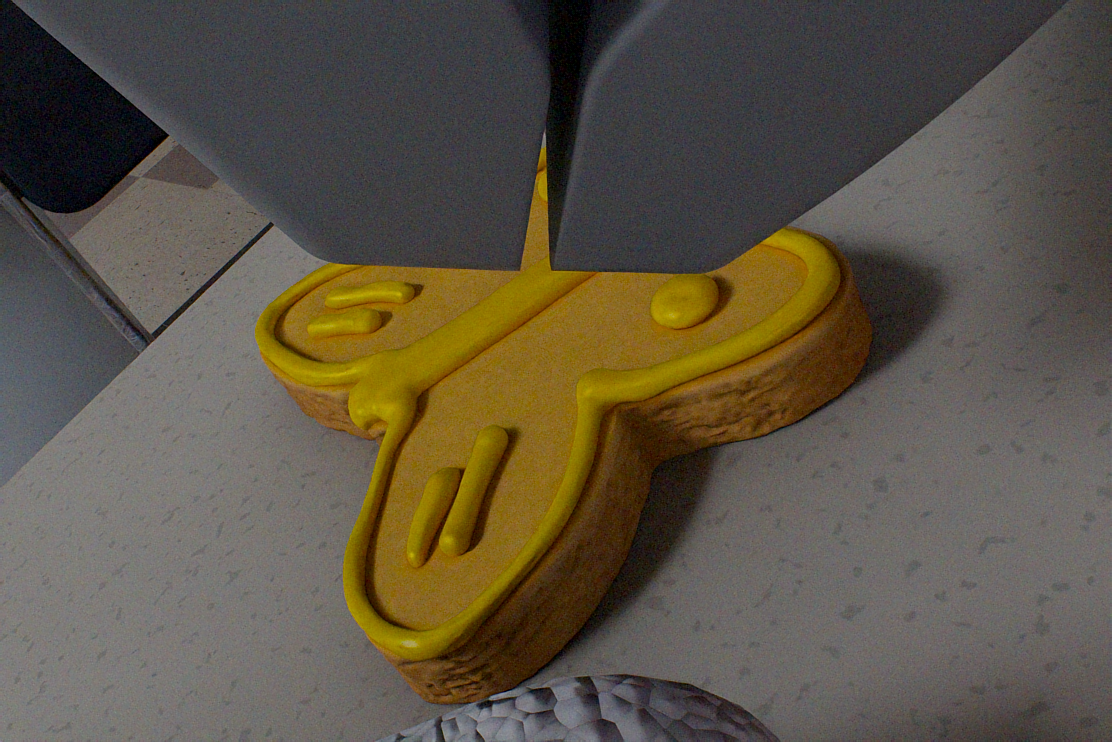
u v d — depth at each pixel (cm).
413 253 8.4
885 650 10.3
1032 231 13.1
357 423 14.3
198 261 207.8
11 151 73.2
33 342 86.0
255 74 6.4
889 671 10.1
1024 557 10.3
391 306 16.1
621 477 12.3
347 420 15.8
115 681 14.6
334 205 7.7
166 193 238.3
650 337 13.1
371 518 12.9
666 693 7.4
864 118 6.8
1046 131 14.2
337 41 6.1
